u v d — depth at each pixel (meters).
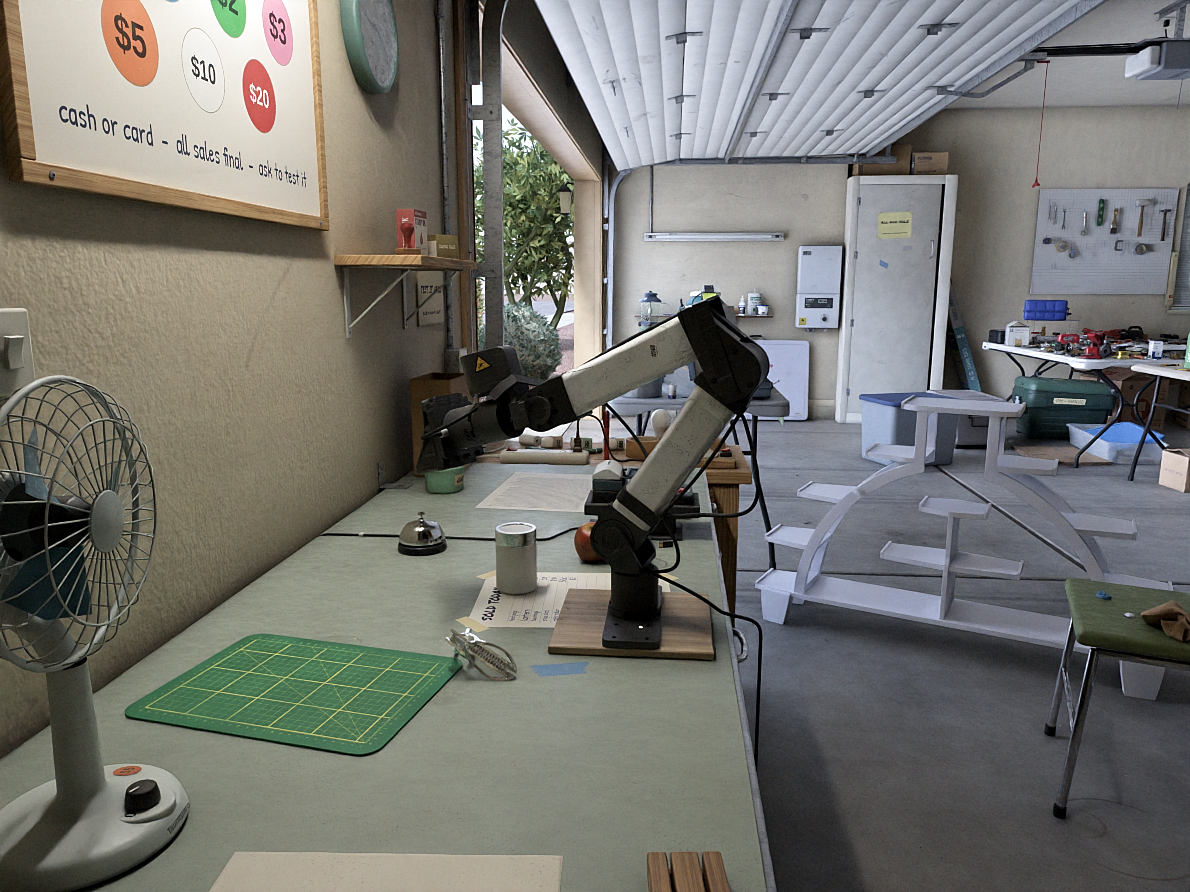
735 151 6.844
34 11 0.833
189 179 1.104
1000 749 2.225
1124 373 7.119
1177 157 7.362
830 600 2.950
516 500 1.762
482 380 1.092
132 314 1.007
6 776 0.769
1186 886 1.718
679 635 1.057
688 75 4.373
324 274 1.557
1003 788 2.052
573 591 1.208
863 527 4.276
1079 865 1.779
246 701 0.903
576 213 7.378
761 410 3.436
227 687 0.935
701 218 7.551
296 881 0.634
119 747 0.818
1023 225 7.575
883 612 2.862
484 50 2.529
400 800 0.735
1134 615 1.935
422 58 2.129
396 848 0.672
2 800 0.733
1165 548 3.942
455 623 1.120
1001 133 7.452
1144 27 5.100
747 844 0.678
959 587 3.425
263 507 1.340
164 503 1.077
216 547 1.203
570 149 5.694
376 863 0.654
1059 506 2.725
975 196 7.566
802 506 4.682
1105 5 4.704
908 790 2.043
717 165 7.456
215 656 1.013
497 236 2.626
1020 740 2.270
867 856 1.806
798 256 7.479
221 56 1.176
